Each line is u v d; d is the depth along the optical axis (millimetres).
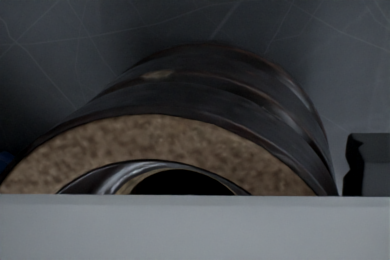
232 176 146
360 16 221
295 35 225
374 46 223
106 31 233
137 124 145
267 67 197
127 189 177
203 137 144
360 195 167
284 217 117
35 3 234
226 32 228
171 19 229
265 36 227
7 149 251
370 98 228
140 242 110
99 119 147
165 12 229
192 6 227
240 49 198
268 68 197
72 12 233
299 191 145
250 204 120
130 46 234
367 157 160
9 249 108
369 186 160
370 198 124
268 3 224
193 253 108
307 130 174
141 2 229
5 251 107
